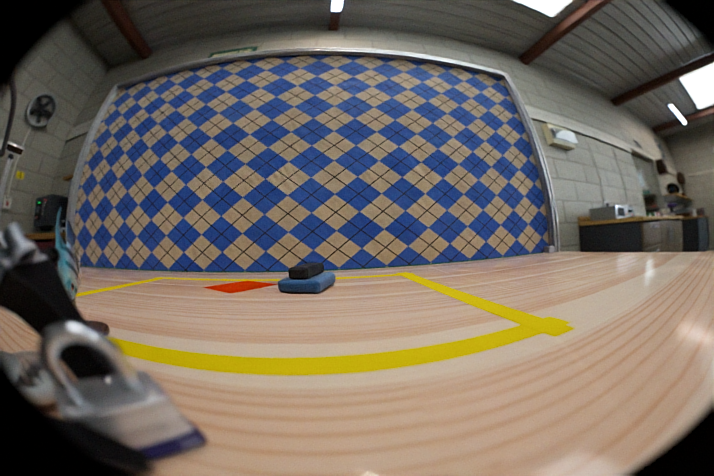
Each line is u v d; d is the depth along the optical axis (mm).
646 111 2051
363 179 651
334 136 650
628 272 249
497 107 764
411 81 713
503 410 61
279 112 630
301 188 623
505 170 732
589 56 1384
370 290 350
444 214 679
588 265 372
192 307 227
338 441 51
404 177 670
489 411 63
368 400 83
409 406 76
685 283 123
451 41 1639
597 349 89
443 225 676
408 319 207
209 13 913
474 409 67
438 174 688
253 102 619
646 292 149
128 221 524
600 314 139
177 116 572
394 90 698
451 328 174
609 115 2021
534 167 759
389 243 646
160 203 550
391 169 667
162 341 122
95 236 489
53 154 816
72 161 967
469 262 645
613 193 1782
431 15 1304
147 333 129
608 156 1845
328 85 663
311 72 658
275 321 204
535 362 97
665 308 98
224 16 1019
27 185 575
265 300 287
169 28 898
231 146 599
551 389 67
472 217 693
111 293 226
